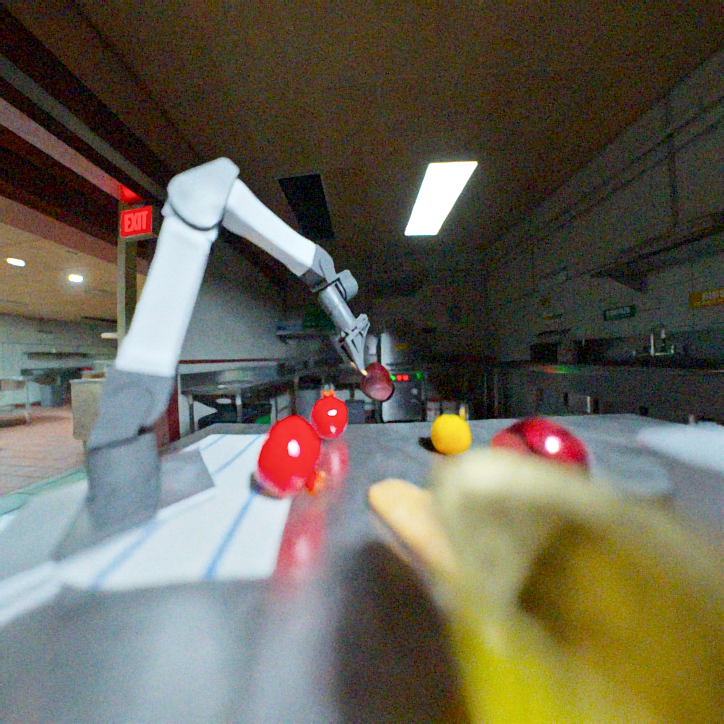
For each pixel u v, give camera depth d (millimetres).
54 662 94
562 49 1057
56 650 99
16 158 1334
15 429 3107
